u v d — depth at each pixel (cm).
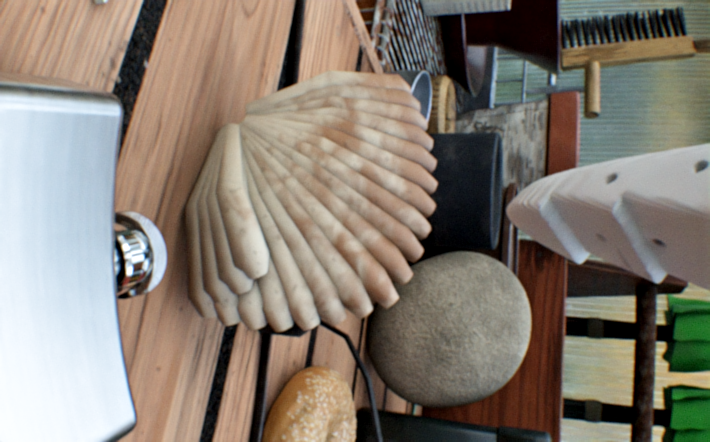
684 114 96.2
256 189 20.8
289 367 30.5
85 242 13.4
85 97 12.8
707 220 5.2
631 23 95.1
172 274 20.6
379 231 21.2
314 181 21.1
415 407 59.9
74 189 12.9
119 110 13.7
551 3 65.0
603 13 107.6
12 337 11.6
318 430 27.7
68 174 12.7
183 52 20.7
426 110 44.4
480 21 73.1
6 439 11.2
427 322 40.9
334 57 35.1
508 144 69.9
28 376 11.9
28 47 14.4
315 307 20.5
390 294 21.0
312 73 31.9
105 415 13.8
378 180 21.7
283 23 28.3
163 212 20.0
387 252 21.0
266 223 20.5
